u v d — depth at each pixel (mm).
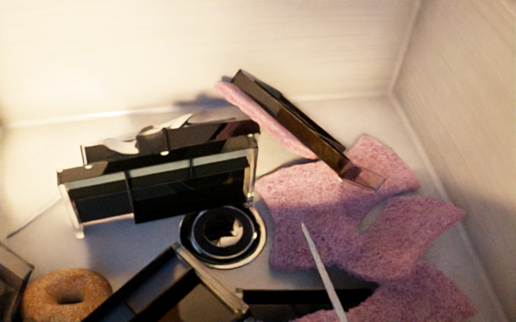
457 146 530
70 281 427
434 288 444
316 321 398
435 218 479
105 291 424
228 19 550
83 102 593
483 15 457
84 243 488
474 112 492
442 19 531
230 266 482
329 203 511
